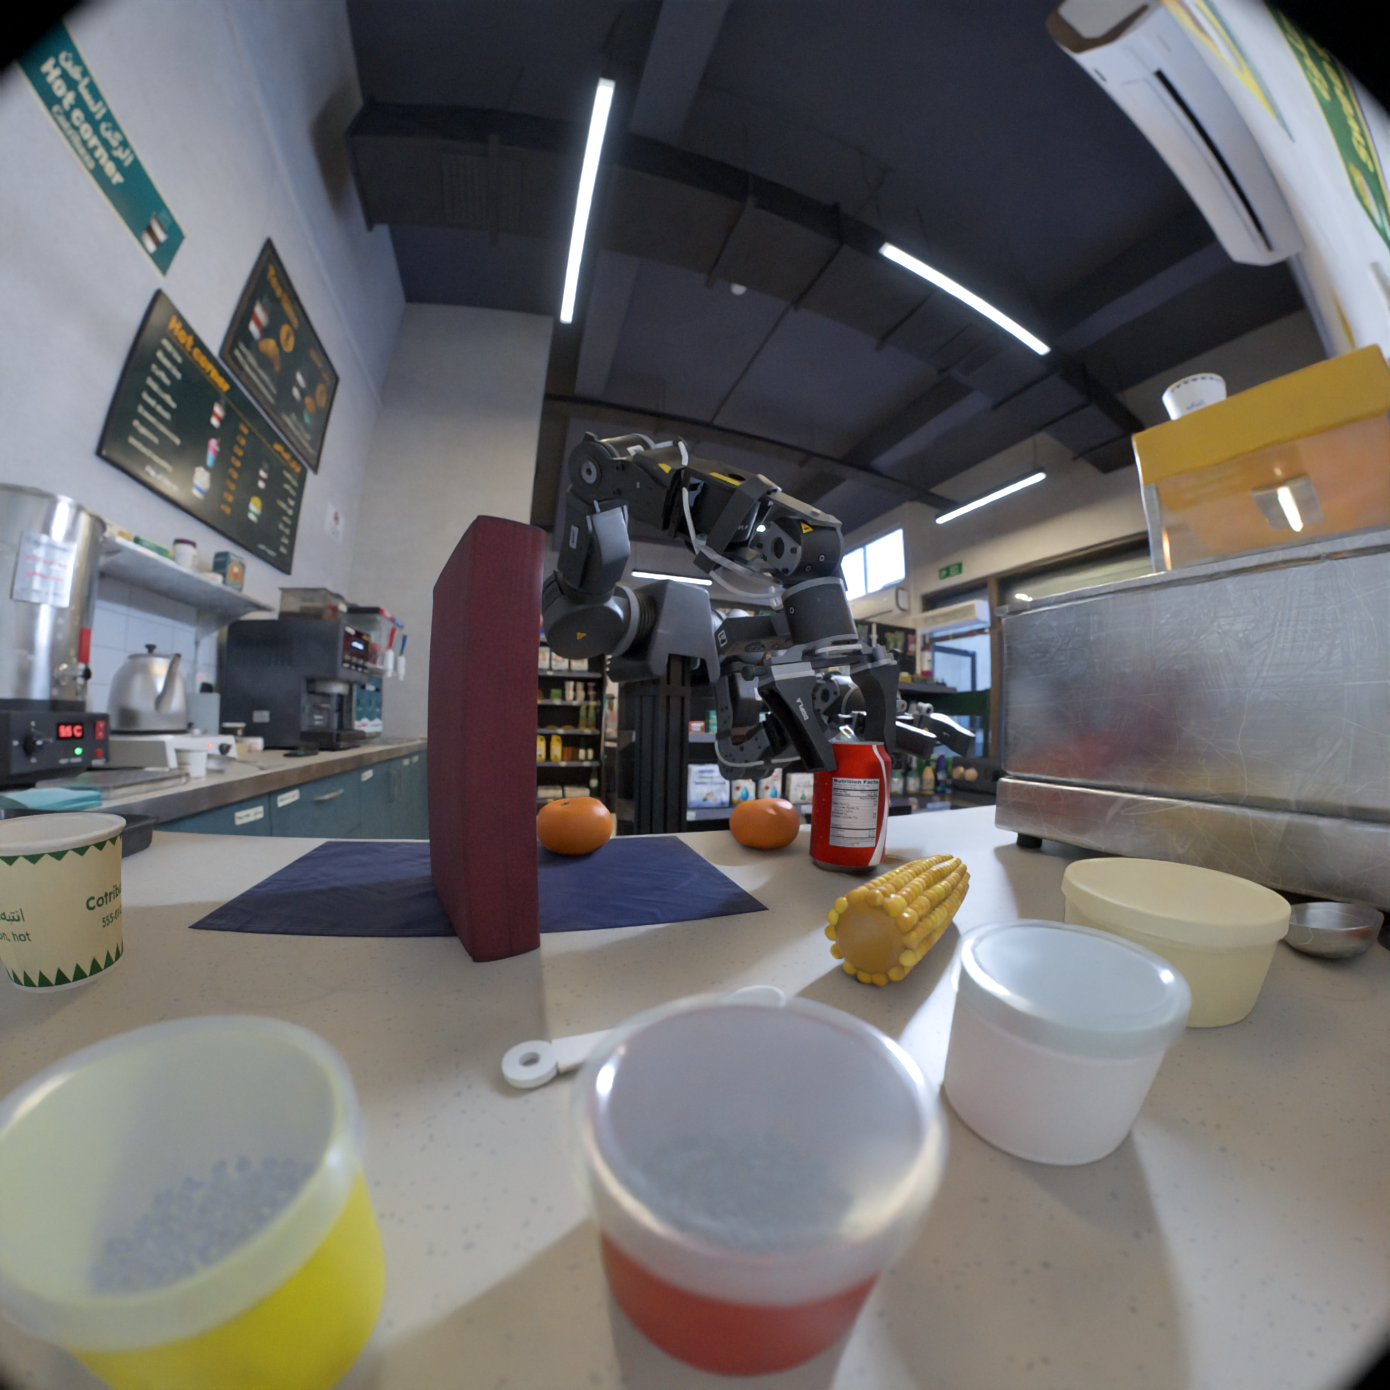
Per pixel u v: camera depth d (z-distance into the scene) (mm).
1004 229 1630
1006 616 428
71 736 449
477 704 202
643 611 621
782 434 4180
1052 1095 83
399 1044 137
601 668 5065
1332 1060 70
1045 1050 86
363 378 2067
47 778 411
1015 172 1274
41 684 397
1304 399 282
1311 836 166
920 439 3550
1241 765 214
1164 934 126
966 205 1554
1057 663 364
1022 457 3683
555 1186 90
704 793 2064
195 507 1016
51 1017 87
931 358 2167
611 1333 54
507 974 196
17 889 91
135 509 795
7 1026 72
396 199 1205
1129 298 1579
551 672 4730
